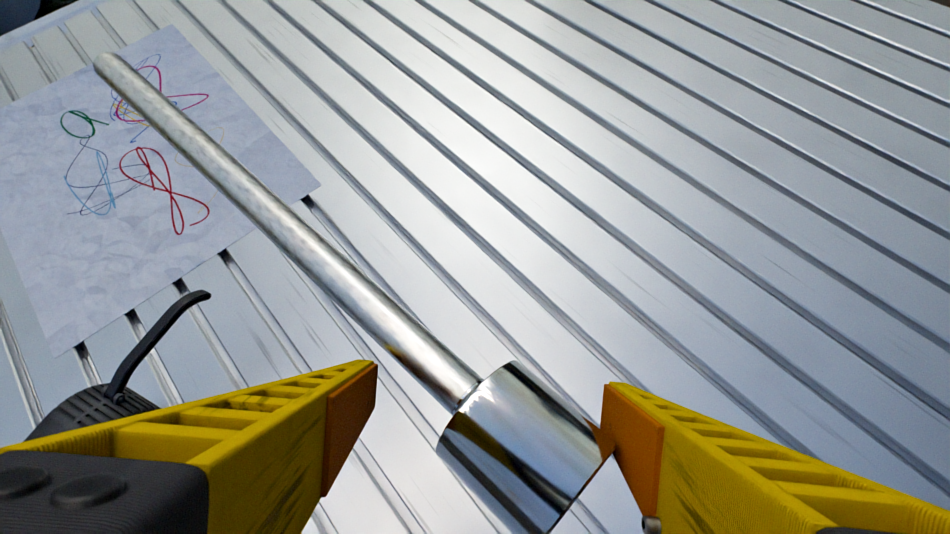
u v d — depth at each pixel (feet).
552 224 1.617
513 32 2.121
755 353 1.345
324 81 2.084
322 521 1.281
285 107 2.028
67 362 1.541
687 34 2.004
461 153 1.809
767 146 1.686
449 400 0.332
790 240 1.506
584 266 1.543
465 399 0.324
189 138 0.476
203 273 1.657
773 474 0.192
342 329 1.547
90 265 1.719
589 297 1.475
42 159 2.009
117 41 2.438
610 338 1.406
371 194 1.756
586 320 1.440
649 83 1.890
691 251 1.517
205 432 0.177
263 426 0.187
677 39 1.995
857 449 1.209
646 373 1.347
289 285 1.600
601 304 1.460
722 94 1.824
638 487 0.272
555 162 1.744
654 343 1.386
